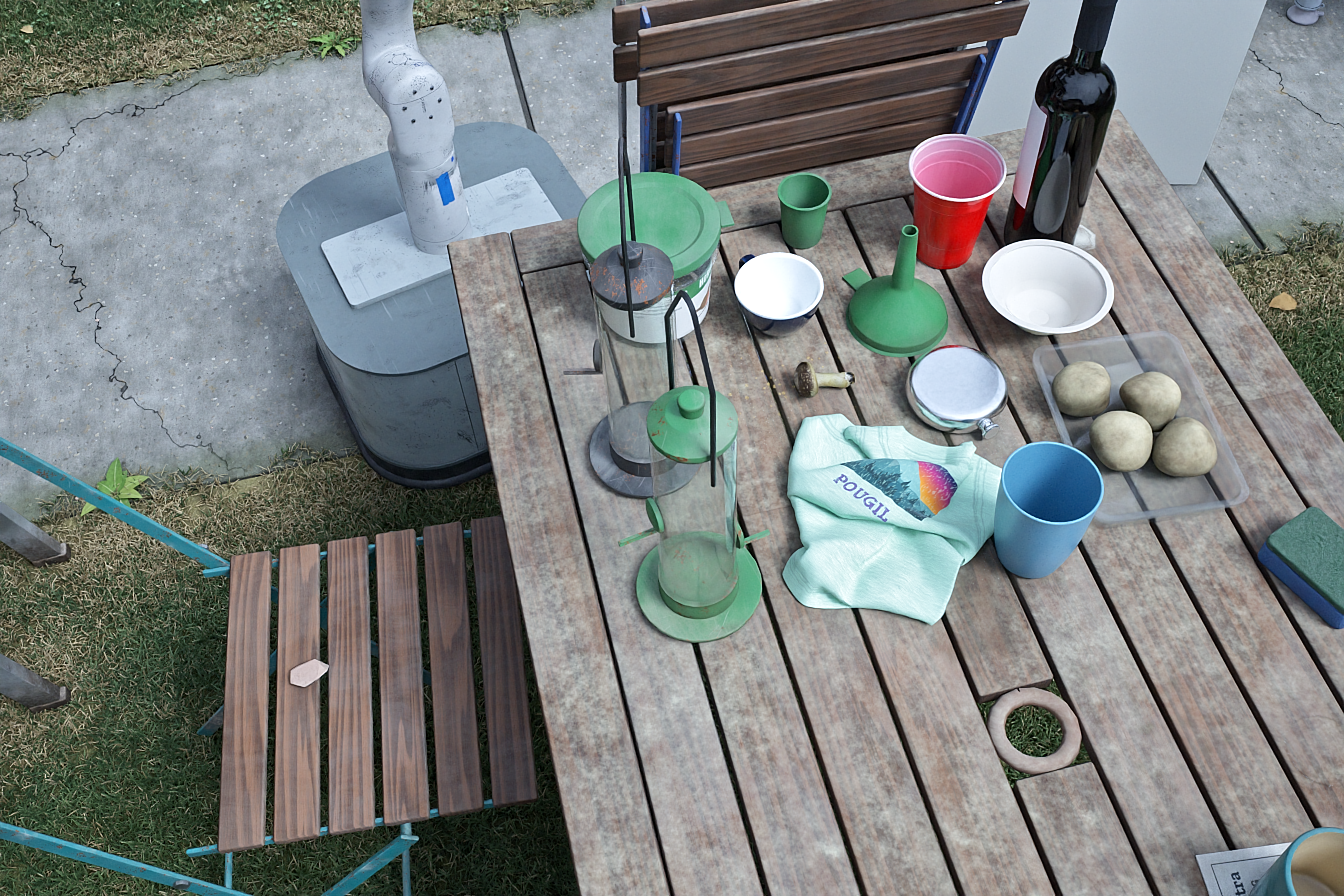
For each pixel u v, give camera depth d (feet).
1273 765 3.614
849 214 4.885
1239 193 8.219
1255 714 3.724
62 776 6.229
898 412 4.348
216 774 6.200
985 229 4.814
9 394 7.611
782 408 4.383
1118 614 3.901
